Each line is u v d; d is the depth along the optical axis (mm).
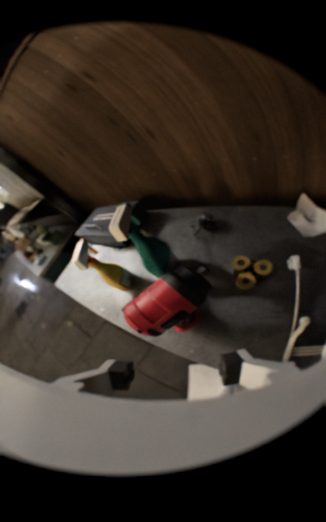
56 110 391
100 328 1476
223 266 369
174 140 407
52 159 740
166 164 522
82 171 770
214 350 244
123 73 188
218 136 314
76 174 808
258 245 336
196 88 184
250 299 274
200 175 498
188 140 379
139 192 770
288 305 204
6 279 4648
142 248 350
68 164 742
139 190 756
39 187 957
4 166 754
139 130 410
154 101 275
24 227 2288
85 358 1275
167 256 388
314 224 232
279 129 174
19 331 2225
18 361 1696
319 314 138
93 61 145
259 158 304
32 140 613
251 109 171
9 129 536
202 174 490
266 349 176
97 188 877
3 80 179
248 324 240
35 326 2072
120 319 439
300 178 260
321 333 109
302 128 118
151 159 533
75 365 1256
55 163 769
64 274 787
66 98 323
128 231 318
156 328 189
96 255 735
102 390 52
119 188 805
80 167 743
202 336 284
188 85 182
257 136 241
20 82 220
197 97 213
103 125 430
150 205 838
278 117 142
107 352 1224
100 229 667
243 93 134
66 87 265
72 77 218
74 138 538
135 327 195
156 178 622
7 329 2517
